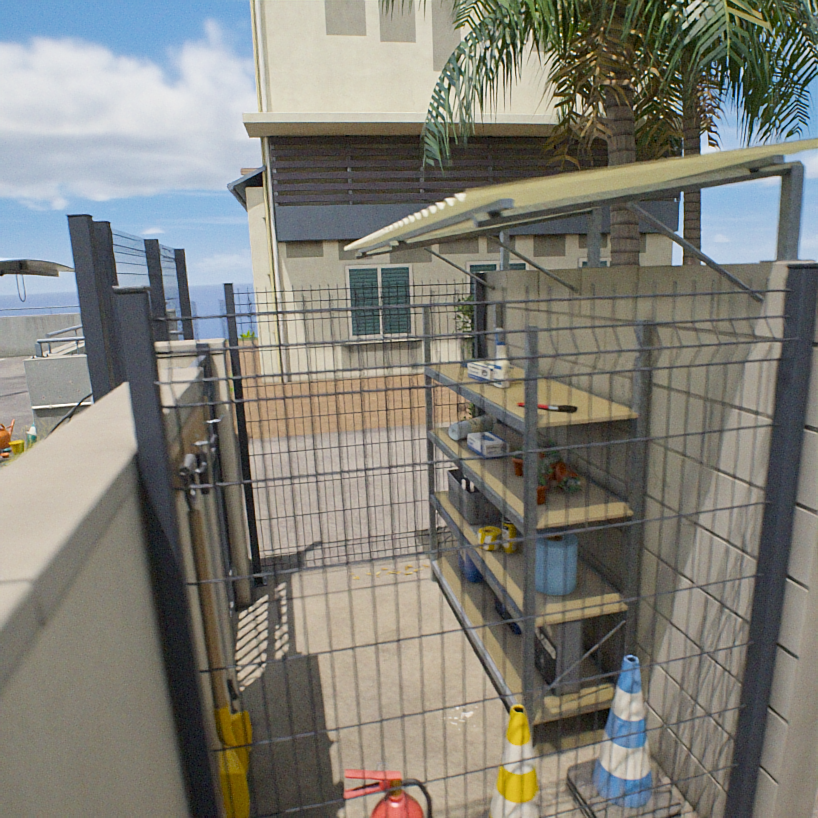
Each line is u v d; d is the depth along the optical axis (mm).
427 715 2429
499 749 2234
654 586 2068
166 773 1076
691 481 1832
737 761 1620
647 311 1982
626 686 1836
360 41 9703
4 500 825
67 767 645
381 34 9735
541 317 2791
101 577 834
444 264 10698
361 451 6213
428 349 3214
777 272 1442
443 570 3361
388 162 10014
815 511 1392
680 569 1919
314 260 10292
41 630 623
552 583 2266
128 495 1025
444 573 3327
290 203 10029
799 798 1581
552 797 2008
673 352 1867
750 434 1577
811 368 1369
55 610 665
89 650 756
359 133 9740
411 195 10193
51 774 603
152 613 1103
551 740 2266
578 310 2441
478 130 9831
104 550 859
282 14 9415
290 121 8849
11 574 607
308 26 9519
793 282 1328
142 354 1024
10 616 545
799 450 1397
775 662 1543
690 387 1802
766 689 1540
